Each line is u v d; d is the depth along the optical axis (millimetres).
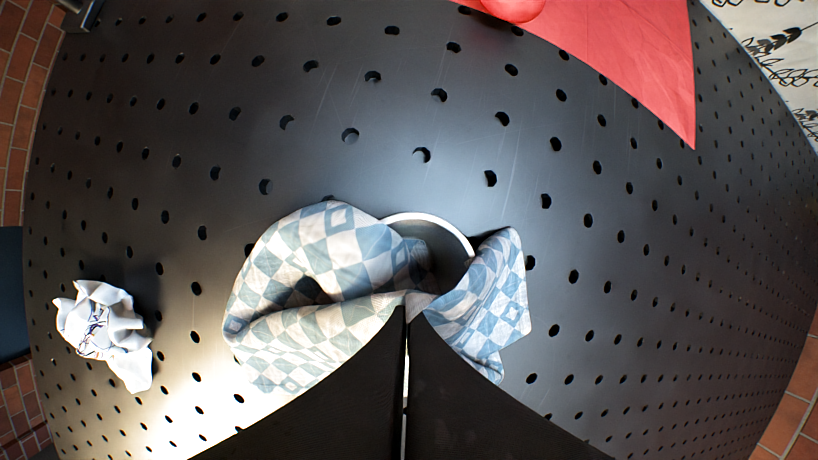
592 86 173
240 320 163
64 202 152
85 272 160
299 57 161
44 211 150
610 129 177
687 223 190
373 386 50
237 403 177
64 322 126
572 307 185
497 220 177
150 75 152
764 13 128
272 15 156
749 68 184
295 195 169
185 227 165
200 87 157
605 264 185
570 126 175
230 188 166
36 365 160
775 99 193
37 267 153
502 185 175
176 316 169
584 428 200
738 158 192
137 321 145
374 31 163
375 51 164
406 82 167
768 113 193
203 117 160
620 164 179
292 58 161
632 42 172
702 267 196
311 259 131
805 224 220
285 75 162
